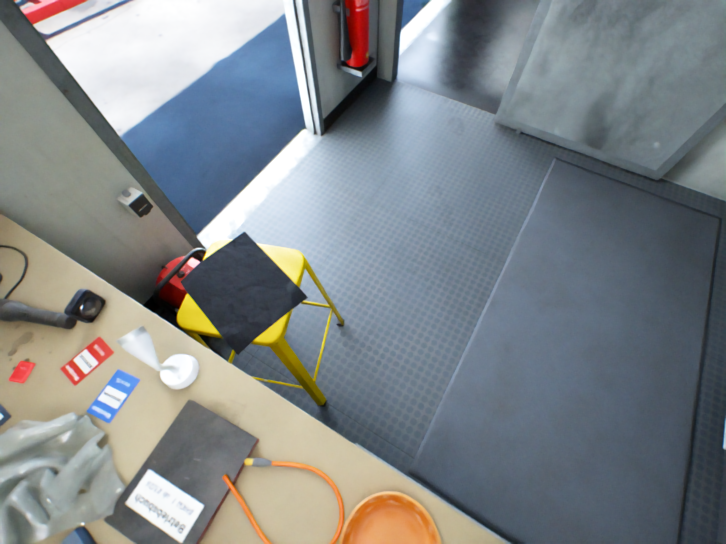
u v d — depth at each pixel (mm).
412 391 1367
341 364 1417
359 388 1372
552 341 1462
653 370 1406
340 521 546
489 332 1479
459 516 554
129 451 596
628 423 1311
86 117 951
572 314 1520
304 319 1509
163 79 2310
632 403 1345
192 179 1890
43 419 620
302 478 578
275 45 2505
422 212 1790
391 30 2035
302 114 2149
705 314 1523
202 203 1812
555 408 1335
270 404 633
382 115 2147
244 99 2215
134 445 601
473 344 1454
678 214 1785
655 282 1595
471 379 1386
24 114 837
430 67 2386
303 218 1768
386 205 1810
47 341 688
